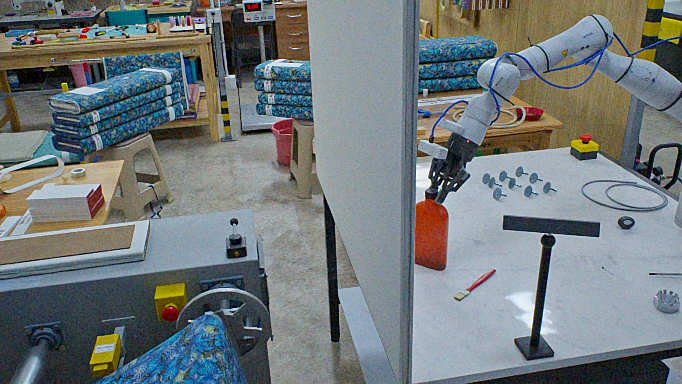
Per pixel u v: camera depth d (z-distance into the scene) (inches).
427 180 79.36
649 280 56.39
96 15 230.44
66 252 58.19
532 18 121.89
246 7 192.45
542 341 48.26
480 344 48.91
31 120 207.56
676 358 87.40
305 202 139.85
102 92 122.34
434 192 56.37
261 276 61.18
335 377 86.31
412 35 34.05
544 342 48.14
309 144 137.76
